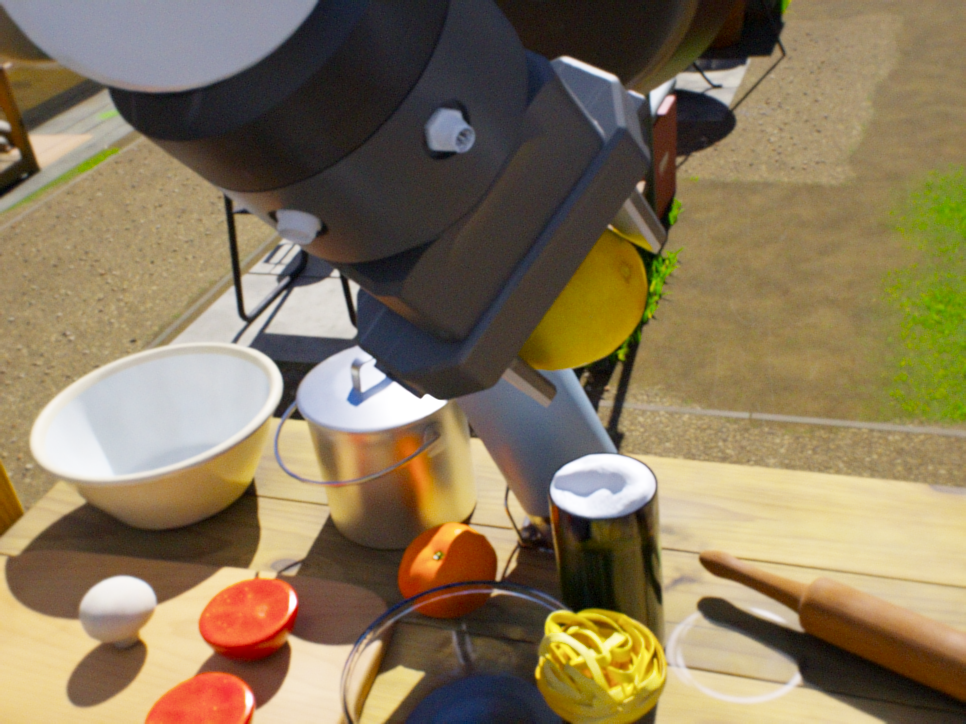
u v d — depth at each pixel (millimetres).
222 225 3644
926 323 2585
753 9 4816
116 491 837
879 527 800
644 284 426
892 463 2176
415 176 277
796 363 2520
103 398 967
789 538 802
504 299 348
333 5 240
